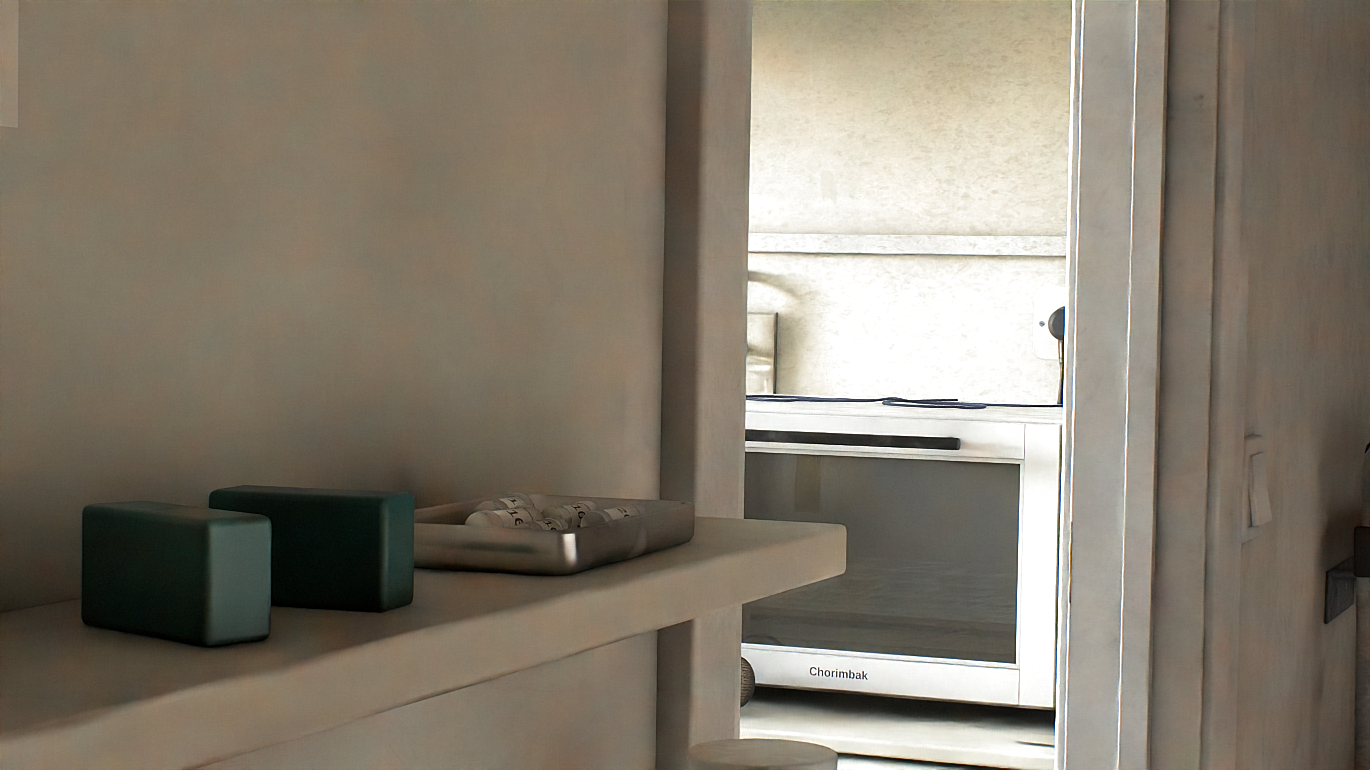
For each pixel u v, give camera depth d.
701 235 0.958
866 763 2.424
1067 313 1.955
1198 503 1.913
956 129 2.984
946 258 2.995
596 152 0.863
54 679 0.484
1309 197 2.302
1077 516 1.949
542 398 0.831
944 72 2.987
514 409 0.813
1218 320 1.910
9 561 0.581
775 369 3.078
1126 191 1.925
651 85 0.948
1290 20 2.182
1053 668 2.469
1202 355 1.908
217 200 0.654
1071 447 1.957
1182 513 1.918
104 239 0.610
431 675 0.563
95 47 0.604
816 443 2.510
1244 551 2.069
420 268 0.753
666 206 0.963
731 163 0.981
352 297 0.718
